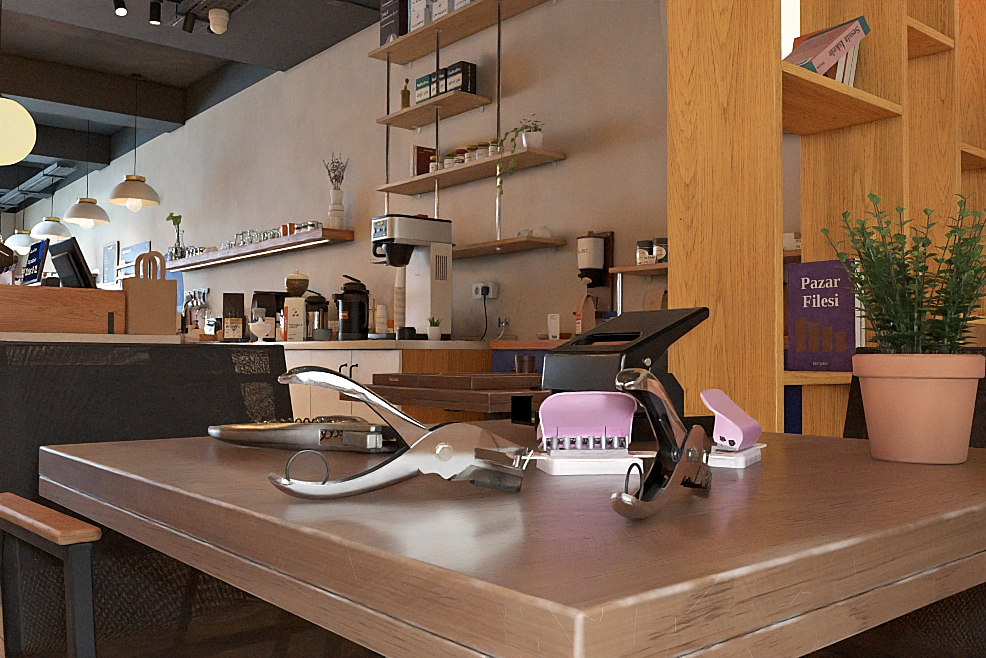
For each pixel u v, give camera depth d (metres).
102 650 1.213
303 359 4.703
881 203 1.893
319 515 0.464
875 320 0.746
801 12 2.052
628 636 0.306
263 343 5.031
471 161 4.373
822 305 1.882
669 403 0.484
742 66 1.610
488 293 4.568
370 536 0.410
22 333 2.980
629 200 3.899
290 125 6.445
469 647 0.335
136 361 1.404
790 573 0.374
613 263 3.963
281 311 5.862
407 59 5.203
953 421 0.698
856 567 0.411
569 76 4.212
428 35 4.812
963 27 2.283
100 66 7.461
